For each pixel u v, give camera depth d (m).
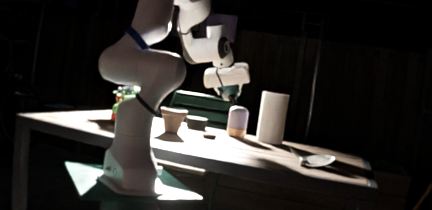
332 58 5.879
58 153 4.157
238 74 1.805
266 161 1.427
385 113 5.636
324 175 1.302
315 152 1.819
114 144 1.166
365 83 5.697
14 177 1.599
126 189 1.075
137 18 1.190
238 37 6.300
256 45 6.196
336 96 5.825
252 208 3.197
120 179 1.091
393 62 5.573
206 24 4.543
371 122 5.666
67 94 7.319
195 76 6.532
